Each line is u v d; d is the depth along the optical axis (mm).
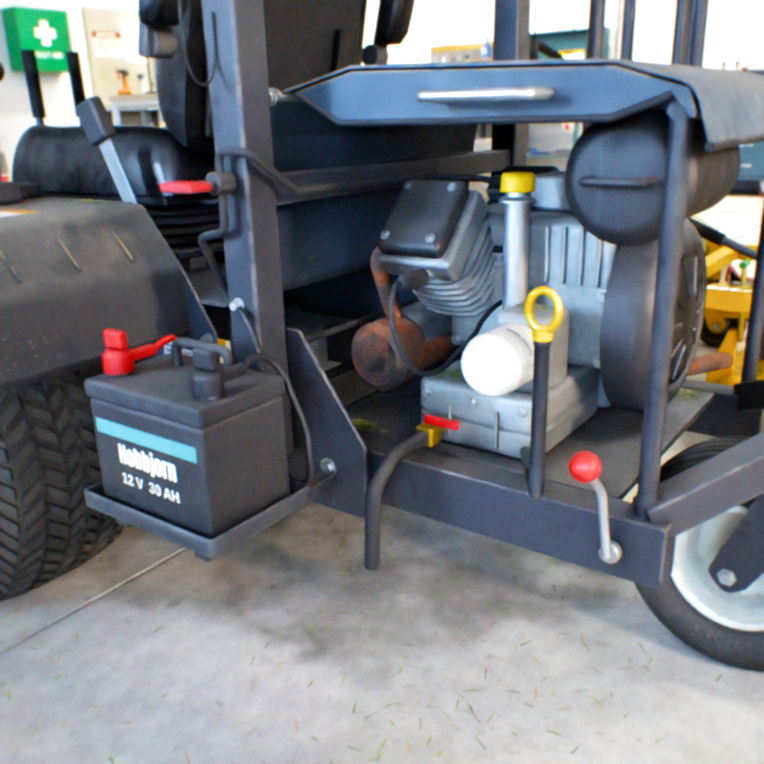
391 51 8484
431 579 1300
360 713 1014
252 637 1168
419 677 1076
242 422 859
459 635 1159
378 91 892
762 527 963
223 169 901
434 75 846
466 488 974
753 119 837
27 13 5341
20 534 1077
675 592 1092
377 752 952
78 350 989
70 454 1089
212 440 827
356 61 1413
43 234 989
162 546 1423
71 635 1184
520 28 1356
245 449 870
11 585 1149
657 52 6949
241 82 875
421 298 1147
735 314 1727
